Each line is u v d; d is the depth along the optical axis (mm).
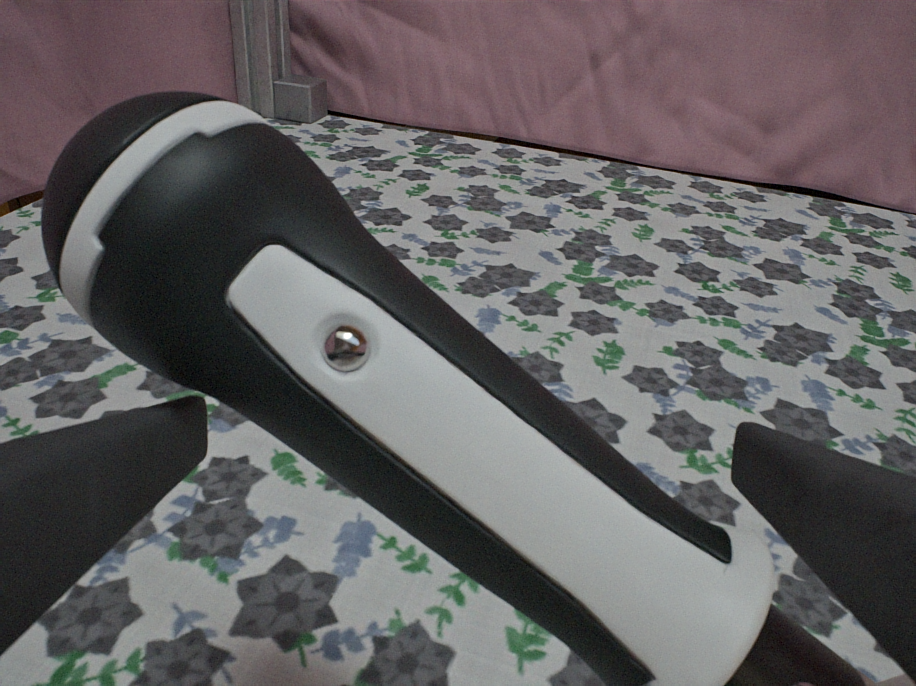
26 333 360
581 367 368
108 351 352
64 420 307
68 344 355
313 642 226
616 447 316
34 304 384
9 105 477
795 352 394
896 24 545
